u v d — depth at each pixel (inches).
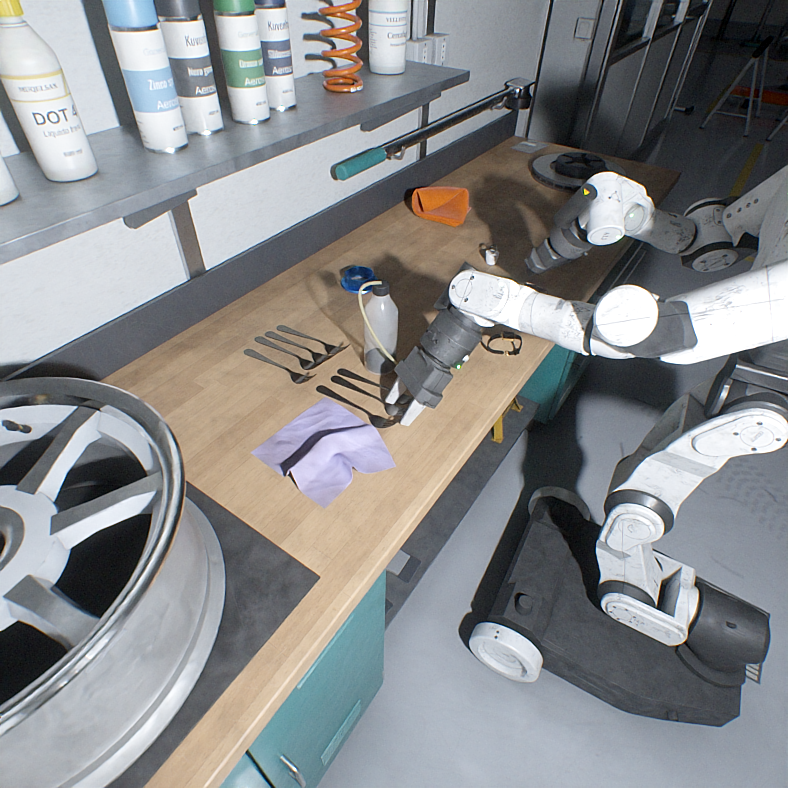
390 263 54.31
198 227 43.14
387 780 50.71
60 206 24.88
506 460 80.56
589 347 28.46
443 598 64.22
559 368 74.30
